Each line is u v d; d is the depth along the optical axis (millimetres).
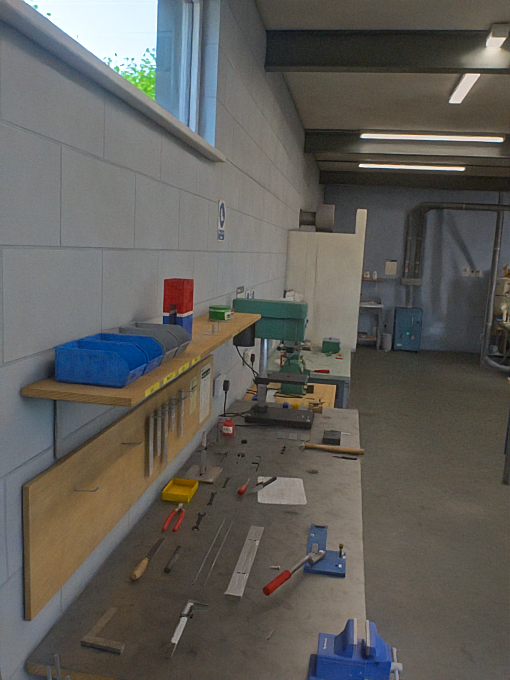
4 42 1030
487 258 11341
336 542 1872
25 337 1180
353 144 6659
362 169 9396
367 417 6624
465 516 4175
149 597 1525
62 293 1319
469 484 4782
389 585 3245
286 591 1585
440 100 5049
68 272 1340
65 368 1220
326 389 4200
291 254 5792
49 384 1207
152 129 1805
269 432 2976
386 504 4316
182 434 2292
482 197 11194
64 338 1345
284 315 3052
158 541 1809
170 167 2008
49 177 1223
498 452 5627
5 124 1054
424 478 4866
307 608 1513
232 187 3034
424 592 3192
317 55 3674
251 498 2173
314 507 2123
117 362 1198
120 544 1787
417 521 4060
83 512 1472
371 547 3664
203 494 2185
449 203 9526
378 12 3287
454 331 11646
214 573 1656
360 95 5040
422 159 8123
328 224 6708
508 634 2856
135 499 1854
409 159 8186
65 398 1156
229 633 1398
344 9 3273
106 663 1273
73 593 1493
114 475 1662
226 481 2310
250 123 3387
